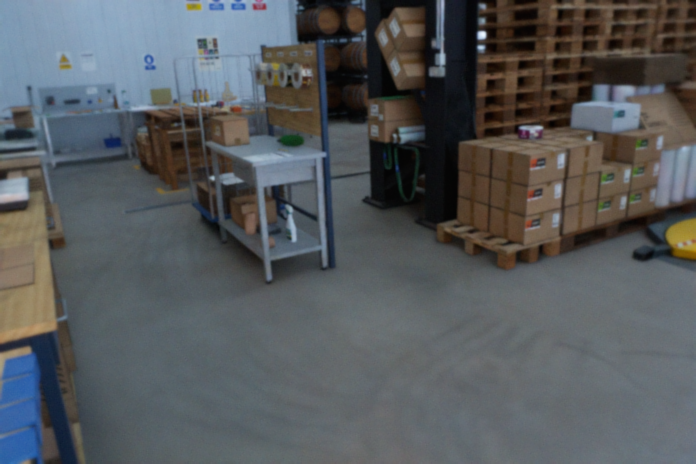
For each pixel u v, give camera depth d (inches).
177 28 371.88
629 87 189.42
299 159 146.13
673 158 181.77
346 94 484.23
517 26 216.99
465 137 178.95
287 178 149.24
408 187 226.59
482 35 547.54
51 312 58.90
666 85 201.64
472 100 175.59
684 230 171.03
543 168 152.27
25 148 219.97
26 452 37.62
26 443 38.51
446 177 191.63
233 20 388.49
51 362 58.84
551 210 158.60
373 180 225.52
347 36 502.21
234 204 178.48
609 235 174.58
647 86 193.36
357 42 467.20
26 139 230.53
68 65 346.15
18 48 331.27
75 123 356.50
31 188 185.01
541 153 150.32
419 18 181.38
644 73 184.93
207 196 199.22
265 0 395.66
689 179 191.92
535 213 155.68
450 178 192.64
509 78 194.95
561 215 162.82
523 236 155.85
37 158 215.82
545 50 200.32
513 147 160.22
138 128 362.65
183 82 382.70
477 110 191.36
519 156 151.72
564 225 163.10
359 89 468.61
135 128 375.08
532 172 150.43
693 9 239.63
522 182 152.60
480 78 188.36
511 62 193.77
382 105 196.50
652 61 188.96
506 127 199.98
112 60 357.64
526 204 152.93
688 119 196.78
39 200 107.58
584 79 219.88
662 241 163.92
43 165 224.09
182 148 309.92
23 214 98.02
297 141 154.54
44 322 56.76
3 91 333.24
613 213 173.53
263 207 145.87
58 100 339.30
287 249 155.72
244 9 390.08
